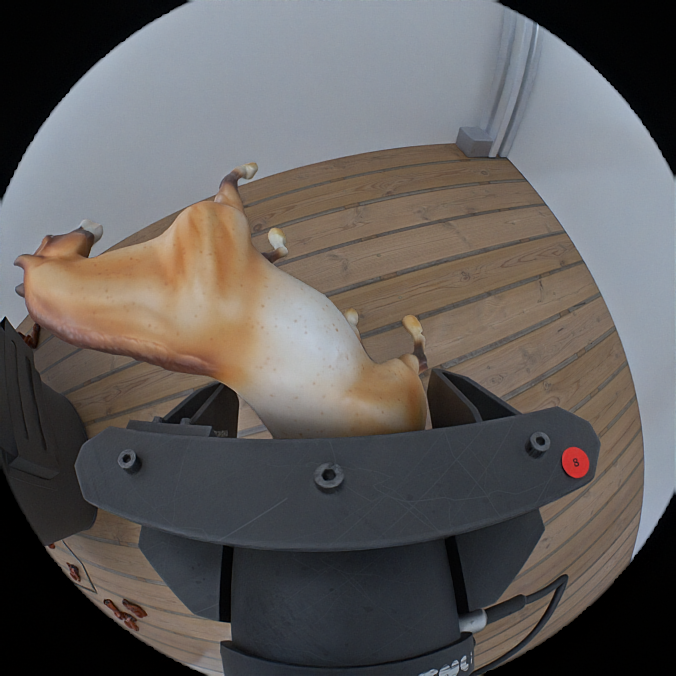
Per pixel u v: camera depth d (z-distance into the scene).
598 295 0.280
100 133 0.166
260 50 0.174
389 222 0.312
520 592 0.170
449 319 0.274
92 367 0.265
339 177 0.339
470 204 0.323
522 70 0.190
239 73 0.194
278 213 0.321
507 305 0.277
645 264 0.184
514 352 0.261
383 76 0.243
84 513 0.176
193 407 0.104
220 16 0.107
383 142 0.345
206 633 0.157
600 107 0.128
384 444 0.050
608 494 0.196
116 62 0.089
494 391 0.250
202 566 0.052
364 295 0.284
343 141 0.328
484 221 0.314
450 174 0.341
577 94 0.150
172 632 0.145
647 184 0.127
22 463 0.083
